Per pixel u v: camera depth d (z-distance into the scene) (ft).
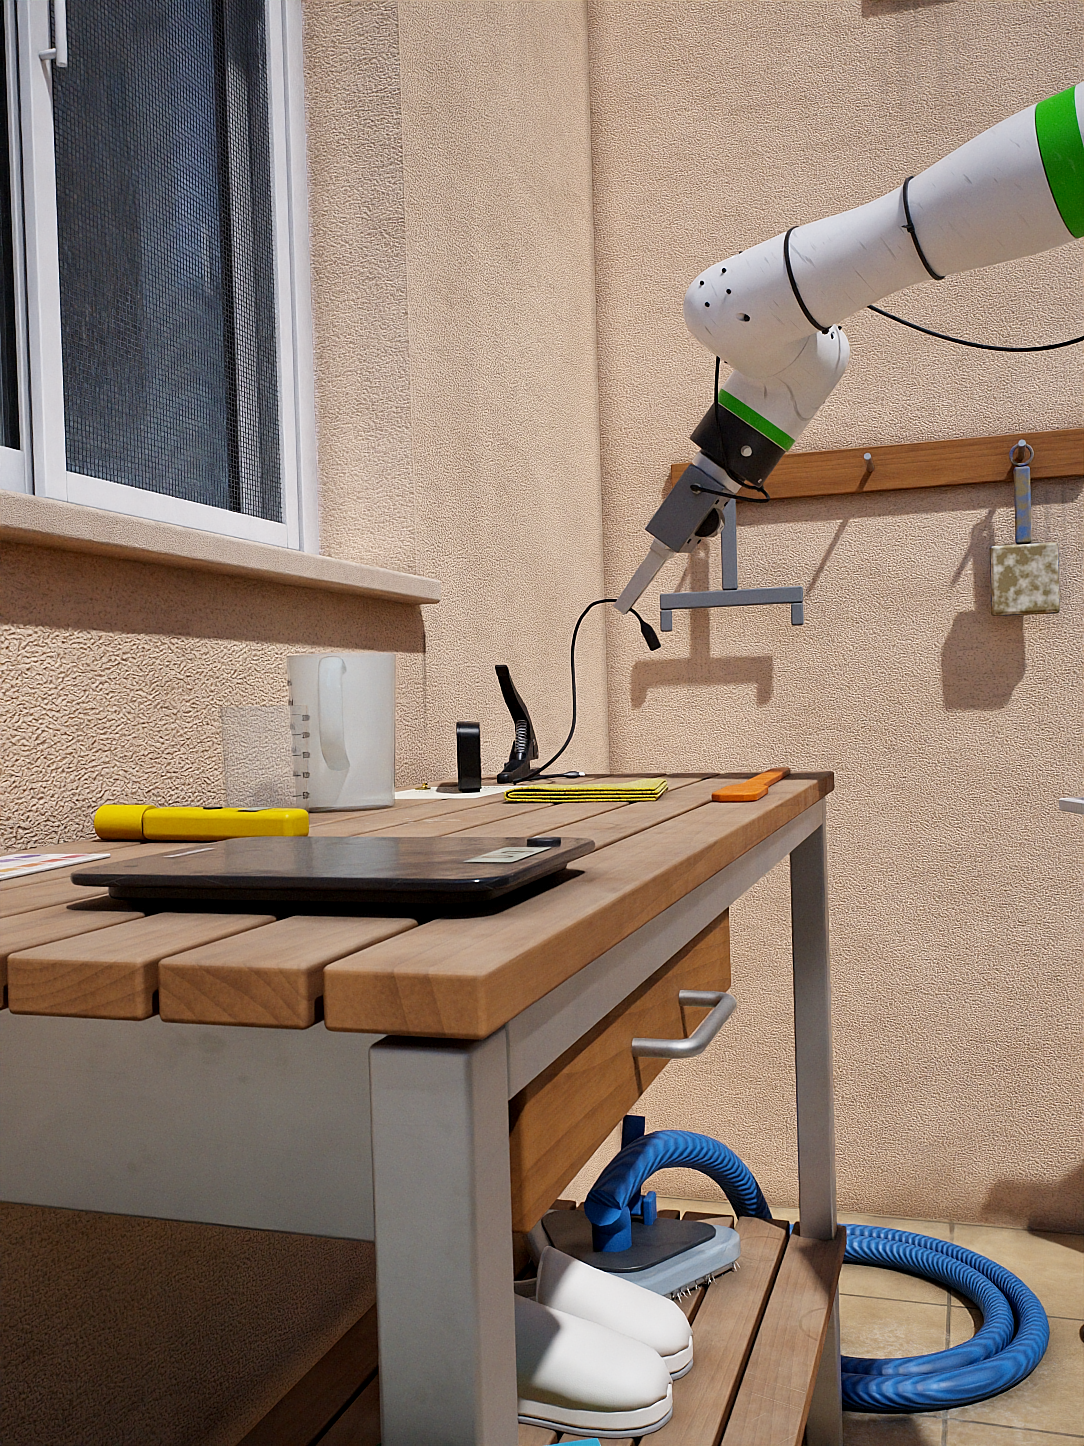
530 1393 3.842
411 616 5.401
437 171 5.786
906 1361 5.832
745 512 7.971
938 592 7.634
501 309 6.545
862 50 7.690
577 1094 1.999
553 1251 4.317
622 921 2.046
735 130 7.932
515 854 2.077
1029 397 7.454
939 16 7.553
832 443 7.800
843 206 7.746
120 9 4.418
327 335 5.557
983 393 7.530
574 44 7.912
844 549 7.794
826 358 4.695
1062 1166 7.503
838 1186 7.899
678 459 8.091
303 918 1.885
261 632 4.255
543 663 7.052
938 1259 6.889
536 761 6.899
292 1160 1.816
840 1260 4.984
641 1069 2.379
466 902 1.866
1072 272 7.368
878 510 7.728
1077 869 7.438
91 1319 3.366
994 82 7.470
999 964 7.582
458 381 5.966
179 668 3.810
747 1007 8.044
